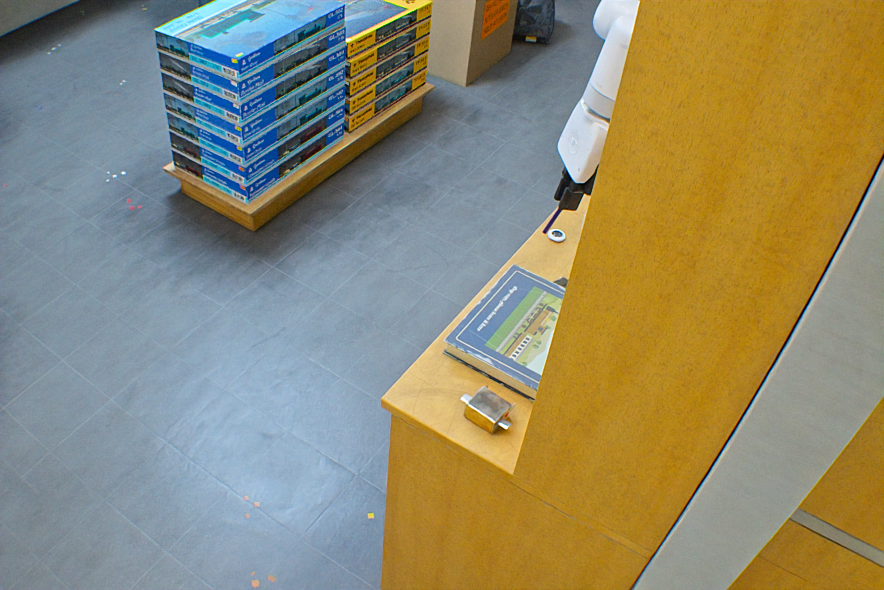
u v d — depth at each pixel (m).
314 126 2.546
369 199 2.696
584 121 1.068
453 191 2.771
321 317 2.270
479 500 1.112
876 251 0.544
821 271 0.604
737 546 0.826
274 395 2.048
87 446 1.864
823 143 0.543
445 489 1.147
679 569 0.910
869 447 0.765
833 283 0.582
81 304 2.216
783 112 0.548
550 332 1.178
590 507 0.971
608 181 0.678
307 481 1.867
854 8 0.472
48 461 1.816
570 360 0.837
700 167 0.618
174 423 1.949
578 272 0.759
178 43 2.158
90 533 1.691
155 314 2.217
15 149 2.766
